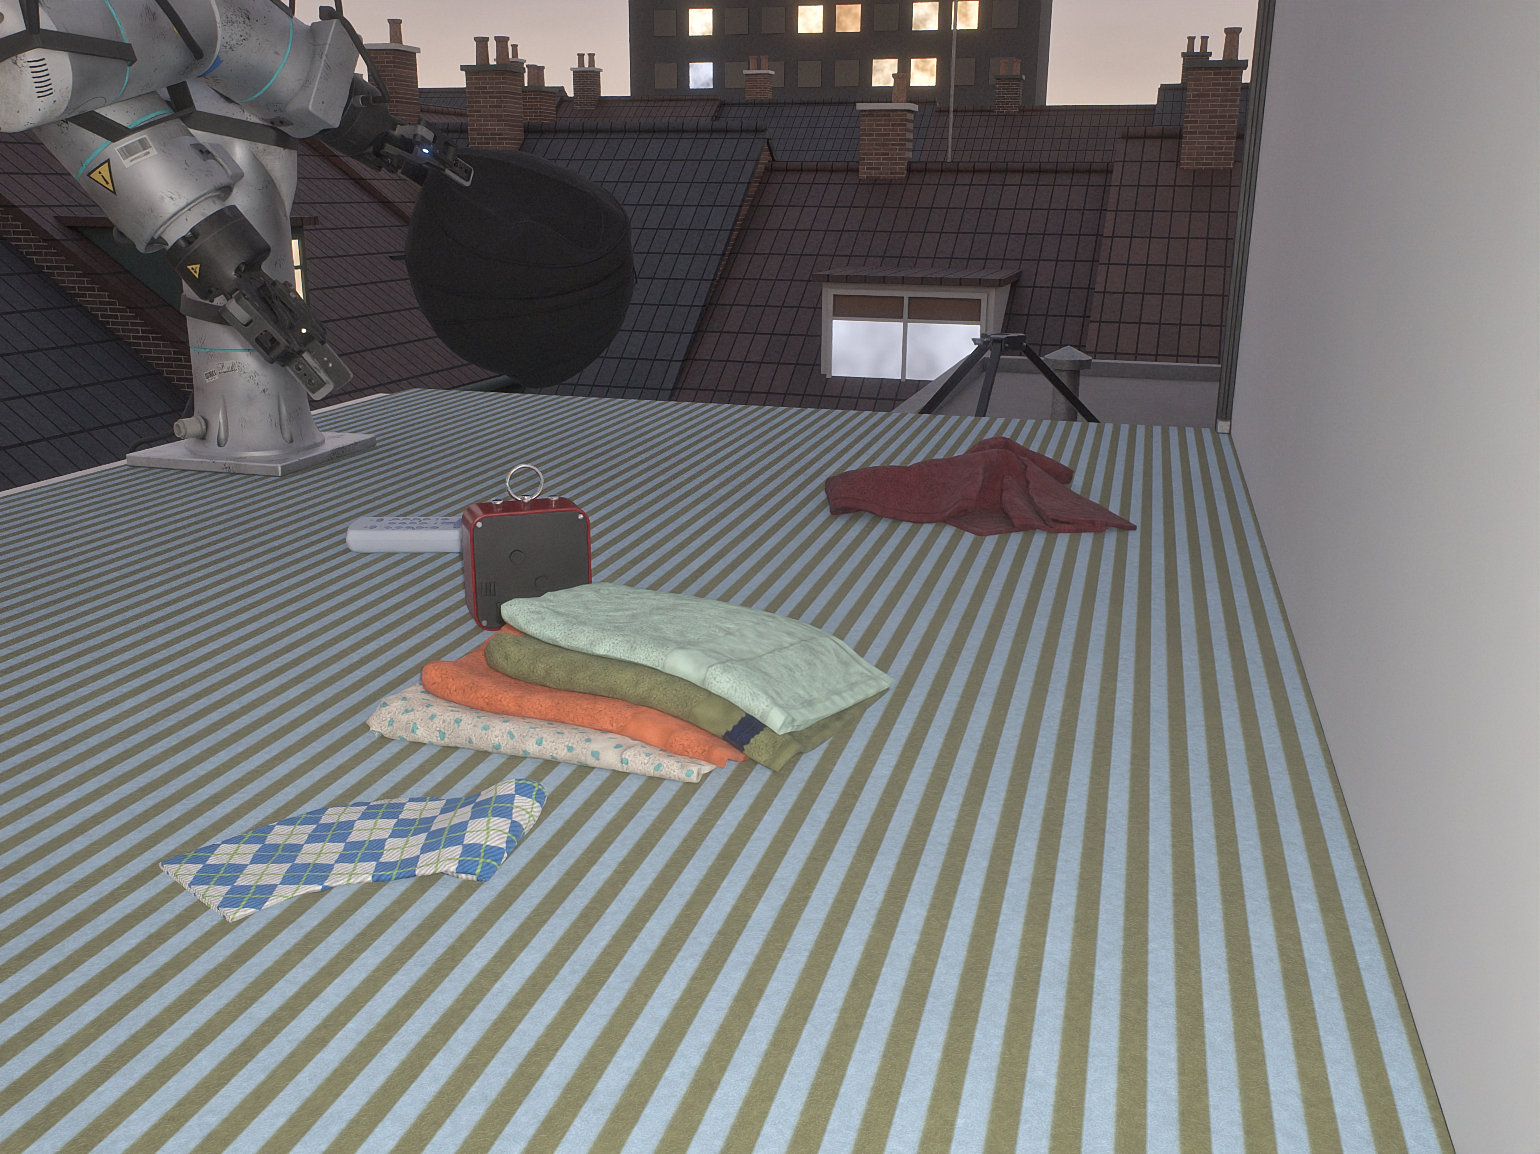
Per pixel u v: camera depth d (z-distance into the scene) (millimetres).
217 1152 468
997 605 1090
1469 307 555
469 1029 537
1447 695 536
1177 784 764
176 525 1320
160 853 676
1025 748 811
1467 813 493
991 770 780
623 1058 520
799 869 665
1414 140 706
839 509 1390
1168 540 1297
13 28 925
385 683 908
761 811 726
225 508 1391
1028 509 1344
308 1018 543
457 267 1436
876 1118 488
